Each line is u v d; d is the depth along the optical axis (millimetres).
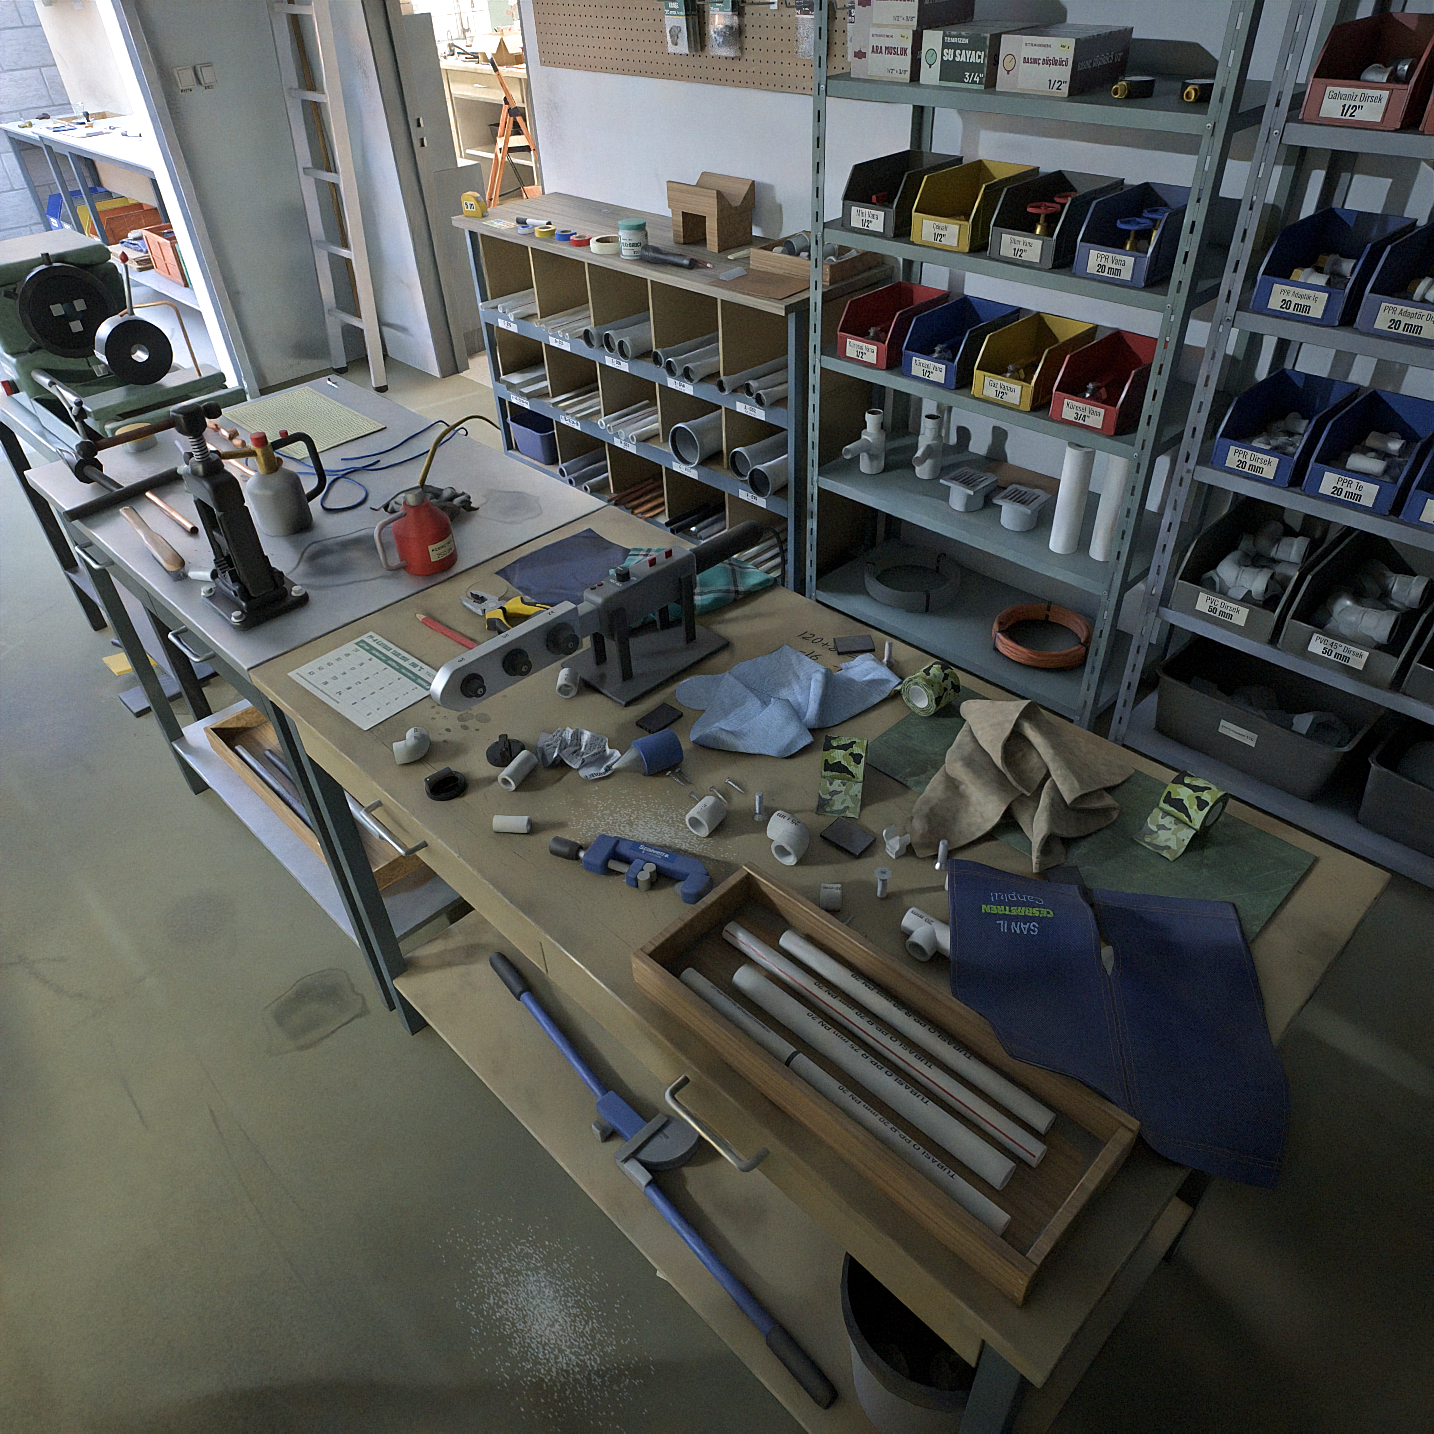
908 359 2409
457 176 4560
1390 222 1826
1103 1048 962
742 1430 1482
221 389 2400
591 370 3630
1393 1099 1833
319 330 4821
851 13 2453
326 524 1848
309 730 1409
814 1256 1498
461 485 1948
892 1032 983
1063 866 1143
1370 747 2373
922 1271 824
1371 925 2131
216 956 2189
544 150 3538
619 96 3180
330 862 1808
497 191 5422
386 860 2067
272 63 4231
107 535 1848
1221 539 2260
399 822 1376
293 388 2372
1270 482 1950
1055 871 1130
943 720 1348
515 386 3579
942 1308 877
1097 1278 812
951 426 2871
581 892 1146
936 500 2638
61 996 2124
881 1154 845
